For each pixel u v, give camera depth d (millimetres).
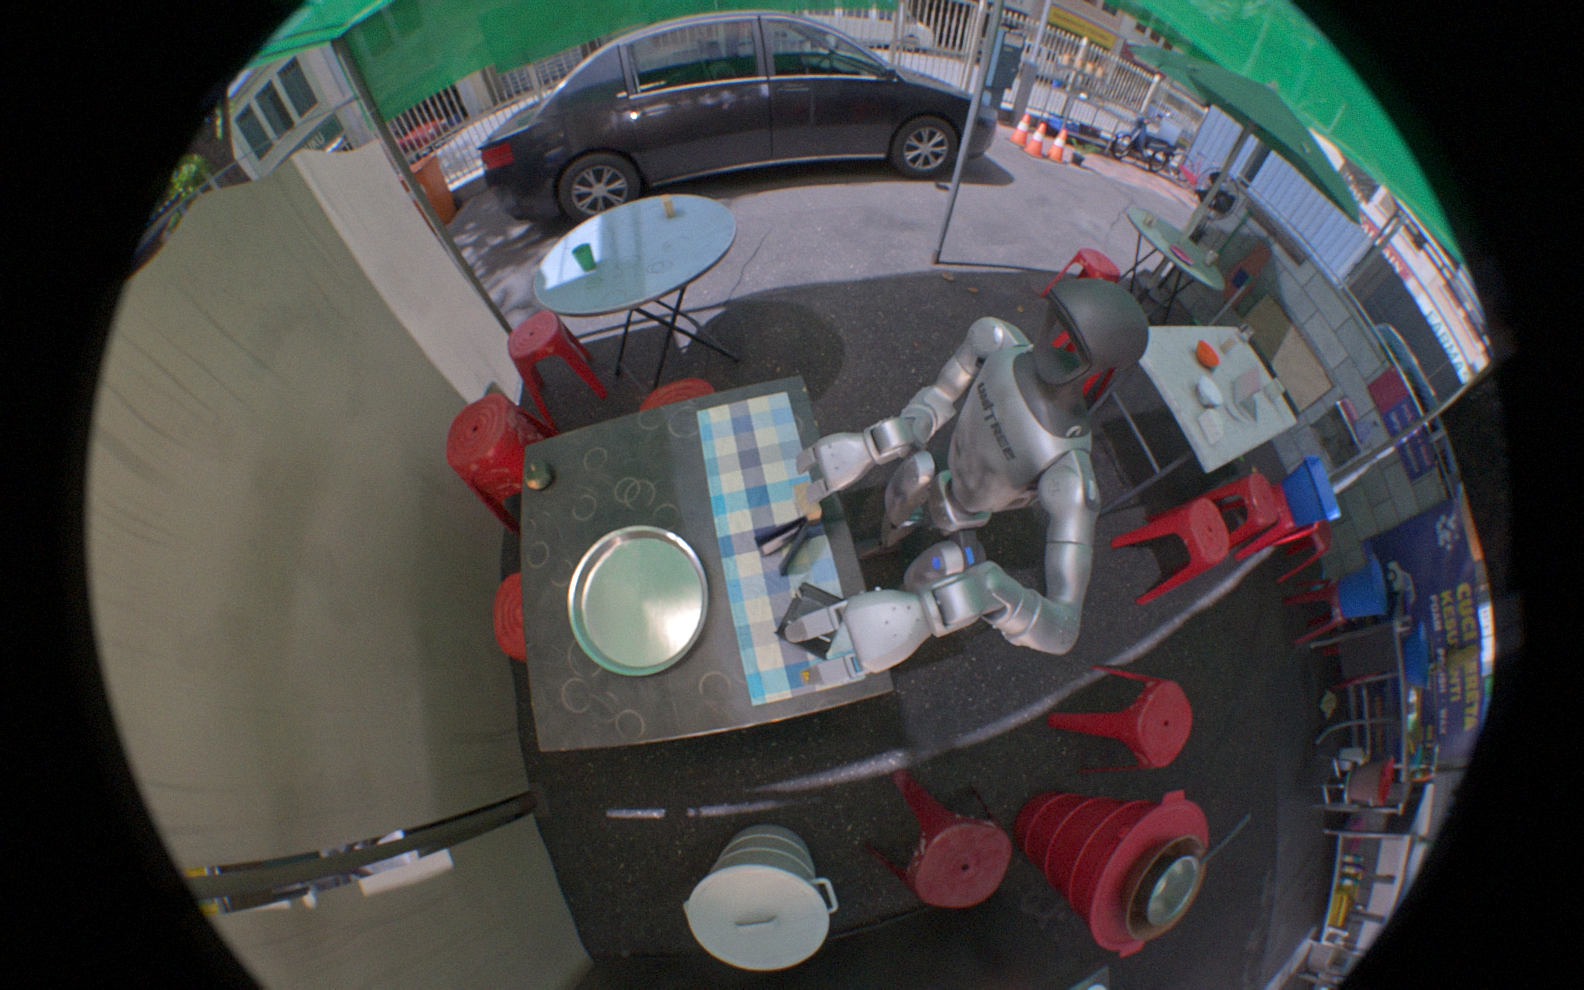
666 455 909
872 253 2285
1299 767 1012
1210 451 937
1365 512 1050
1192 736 1236
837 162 2872
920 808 1006
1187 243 1544
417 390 1092
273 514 456
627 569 811
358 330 760
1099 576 1543
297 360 513
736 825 1225
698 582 803
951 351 1974
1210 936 716
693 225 1267
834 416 1816
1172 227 1608
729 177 2752
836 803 1258
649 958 902
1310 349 1258
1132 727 937
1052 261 2381
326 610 590
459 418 1100
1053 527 483
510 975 550
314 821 314
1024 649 1446
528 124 1560
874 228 2405
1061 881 748
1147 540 1600
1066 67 2771
